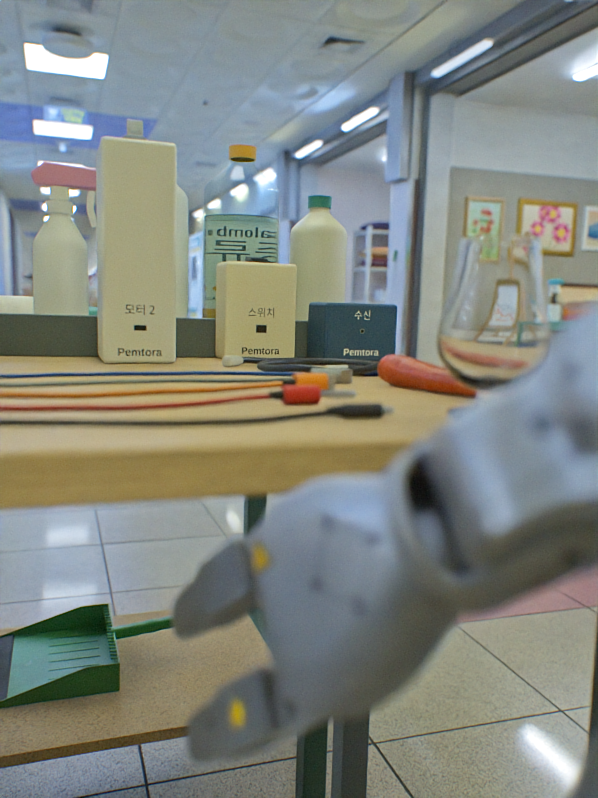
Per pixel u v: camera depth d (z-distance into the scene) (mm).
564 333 203
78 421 397
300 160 8412
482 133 5897
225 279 864
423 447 241
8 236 13513
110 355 791
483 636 1904
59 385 576
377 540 245
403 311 5776
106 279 779
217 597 328
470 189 5918
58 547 2485
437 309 5872
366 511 253
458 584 220
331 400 540
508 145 5986
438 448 224
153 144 776
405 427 427
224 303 870
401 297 5802
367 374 735
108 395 519
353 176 8842
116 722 1090
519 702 1591
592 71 4906
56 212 947
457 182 5873
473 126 5863
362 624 244
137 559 2390
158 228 789
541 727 1500
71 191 12311
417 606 236
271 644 282
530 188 6093
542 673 1722
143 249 787
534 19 4233
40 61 5613
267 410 479
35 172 933
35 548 2469
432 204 5733
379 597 241
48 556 2396
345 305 902
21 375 624
